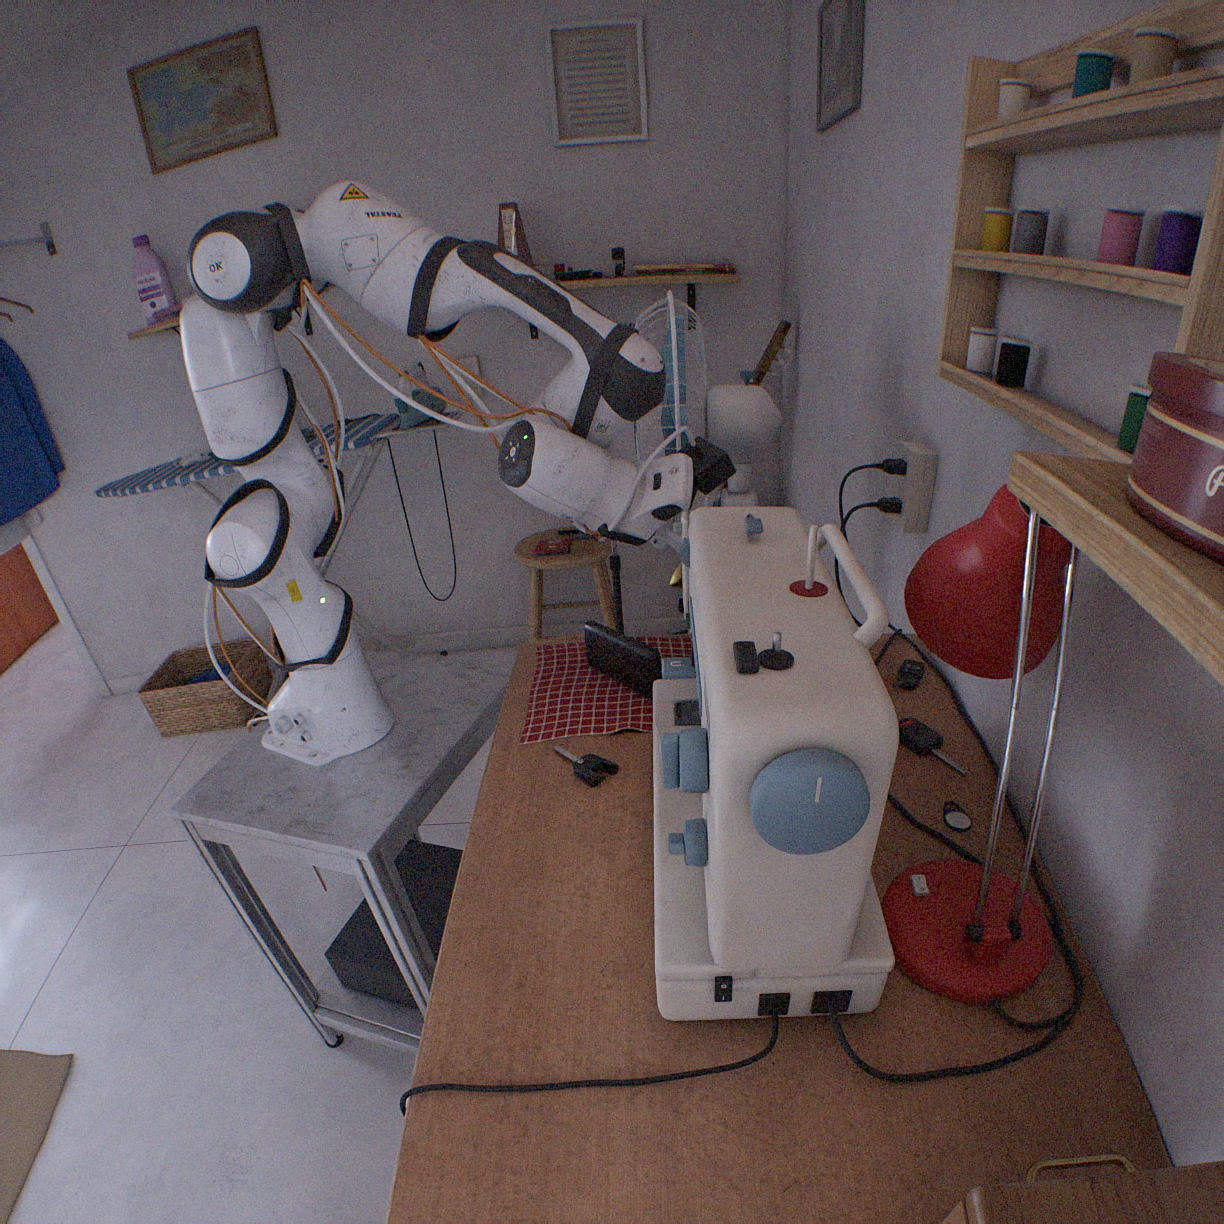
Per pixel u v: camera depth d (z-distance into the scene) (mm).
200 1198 1228
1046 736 491
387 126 1336
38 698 2708
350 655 957
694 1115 539
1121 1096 522
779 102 1325
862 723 383
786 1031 585
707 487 755
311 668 934
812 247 1352
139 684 2600
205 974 1602
